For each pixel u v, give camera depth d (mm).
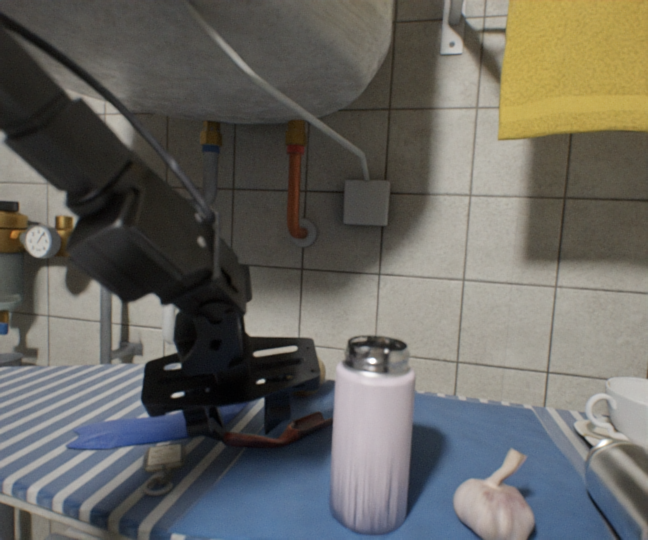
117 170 203
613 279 684
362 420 315
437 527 335
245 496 362
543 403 722
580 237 691
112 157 200
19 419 480
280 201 803
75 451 420
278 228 808
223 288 260
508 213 713
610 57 433
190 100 583
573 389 710
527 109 455
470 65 710
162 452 415
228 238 833
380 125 751
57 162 192
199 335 277
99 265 201
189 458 417
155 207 218
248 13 359
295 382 352
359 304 783
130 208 201
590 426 509
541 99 449
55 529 987
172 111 662
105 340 817
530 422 538
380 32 458
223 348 291
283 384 350
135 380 616
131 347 888
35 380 597
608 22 431
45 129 176
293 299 812
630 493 308
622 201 673
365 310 781
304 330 811
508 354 729
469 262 733
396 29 733
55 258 931
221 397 339
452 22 699
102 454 417
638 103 429
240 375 345
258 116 666
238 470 400
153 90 547
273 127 796
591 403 461
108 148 198
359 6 404
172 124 843
